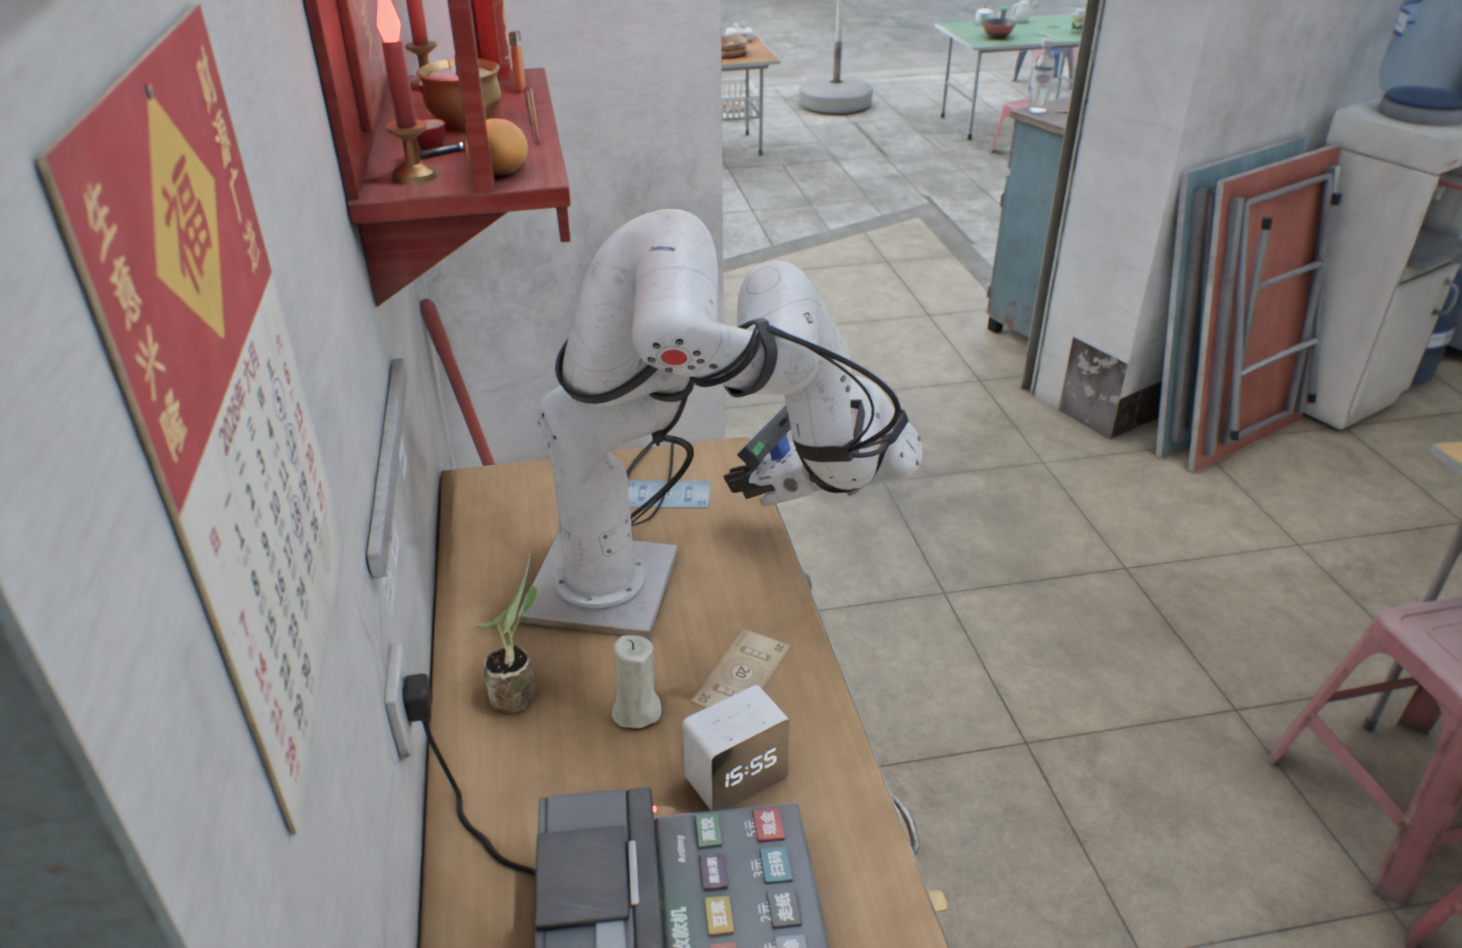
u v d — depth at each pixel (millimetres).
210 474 593
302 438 816
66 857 428
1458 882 2050
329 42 1090
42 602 401
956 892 2050
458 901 1103
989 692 2470
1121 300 3120
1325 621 2644
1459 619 2006
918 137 5780
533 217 1897
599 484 1347
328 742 810
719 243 2146
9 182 412
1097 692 2464
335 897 778
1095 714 2410
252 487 670
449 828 1177
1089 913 2010
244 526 644
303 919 691
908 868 1126
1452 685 1869
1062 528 2965
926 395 3562
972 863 2101
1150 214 2943
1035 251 3622
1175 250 2957
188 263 596
